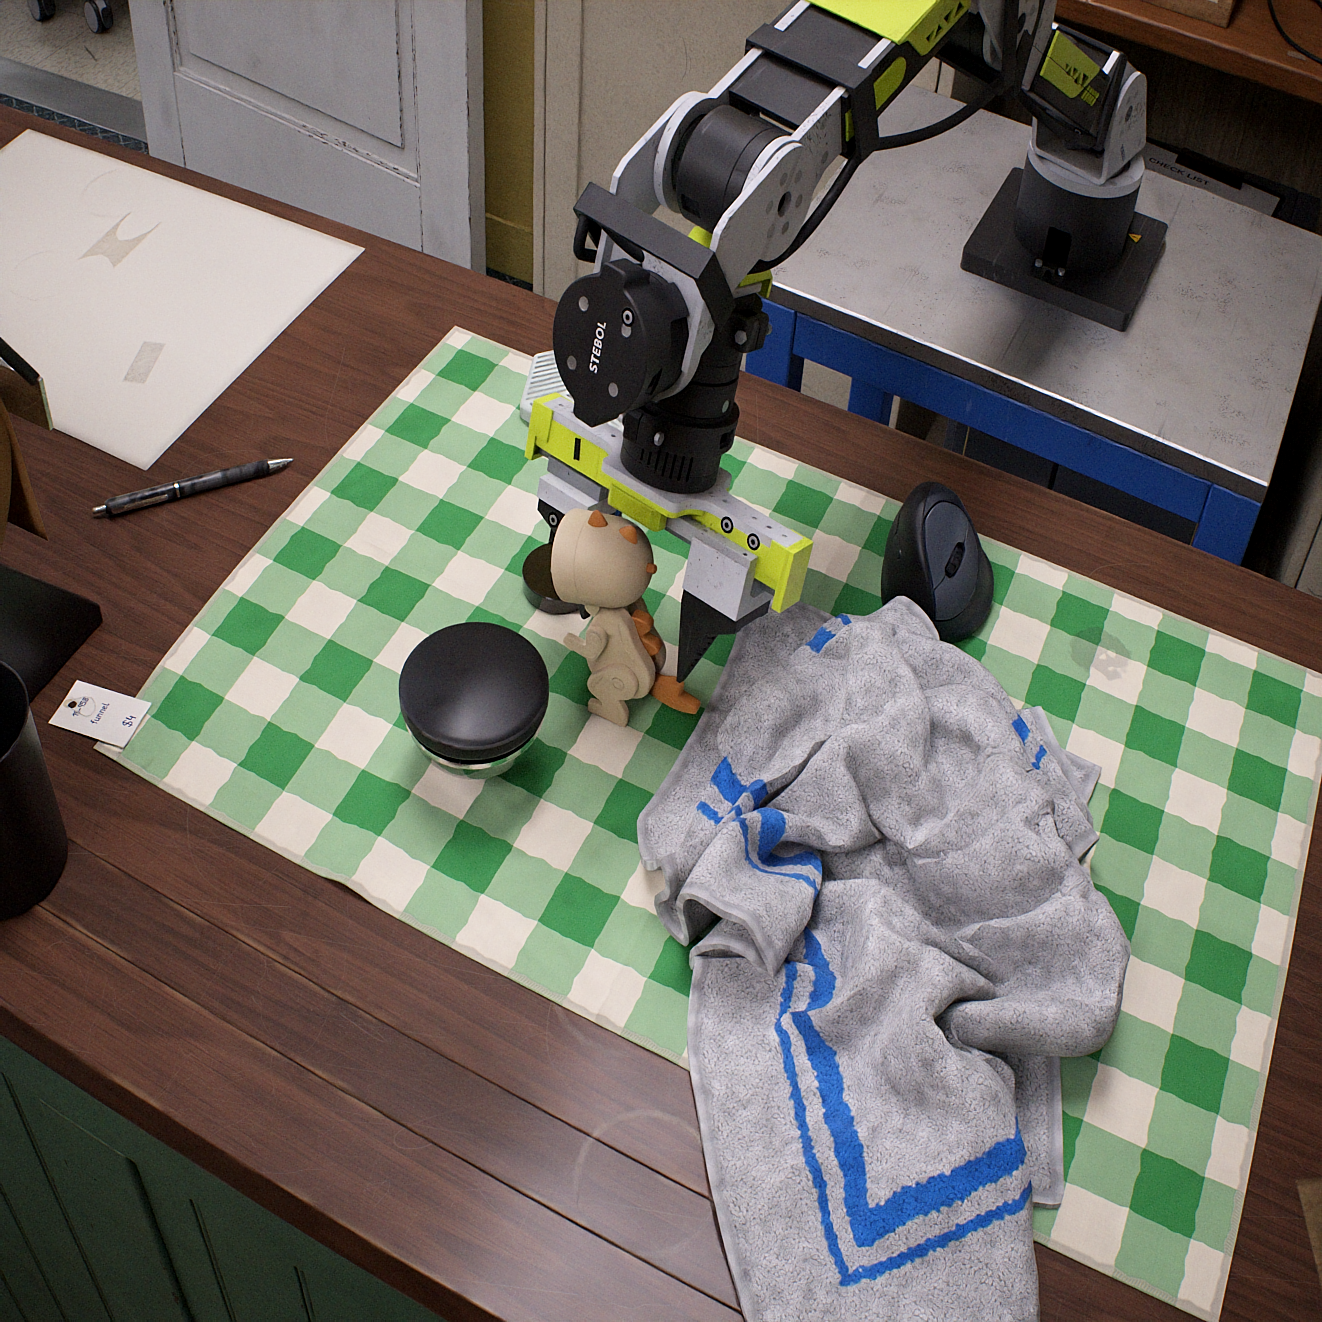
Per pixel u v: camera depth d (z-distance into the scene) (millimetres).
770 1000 797
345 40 2602
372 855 847
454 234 2677
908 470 1089
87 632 942
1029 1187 708
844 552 1029
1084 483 2102
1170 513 2063
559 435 894
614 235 772
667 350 757
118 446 1062
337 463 1061
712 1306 698
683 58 2053
